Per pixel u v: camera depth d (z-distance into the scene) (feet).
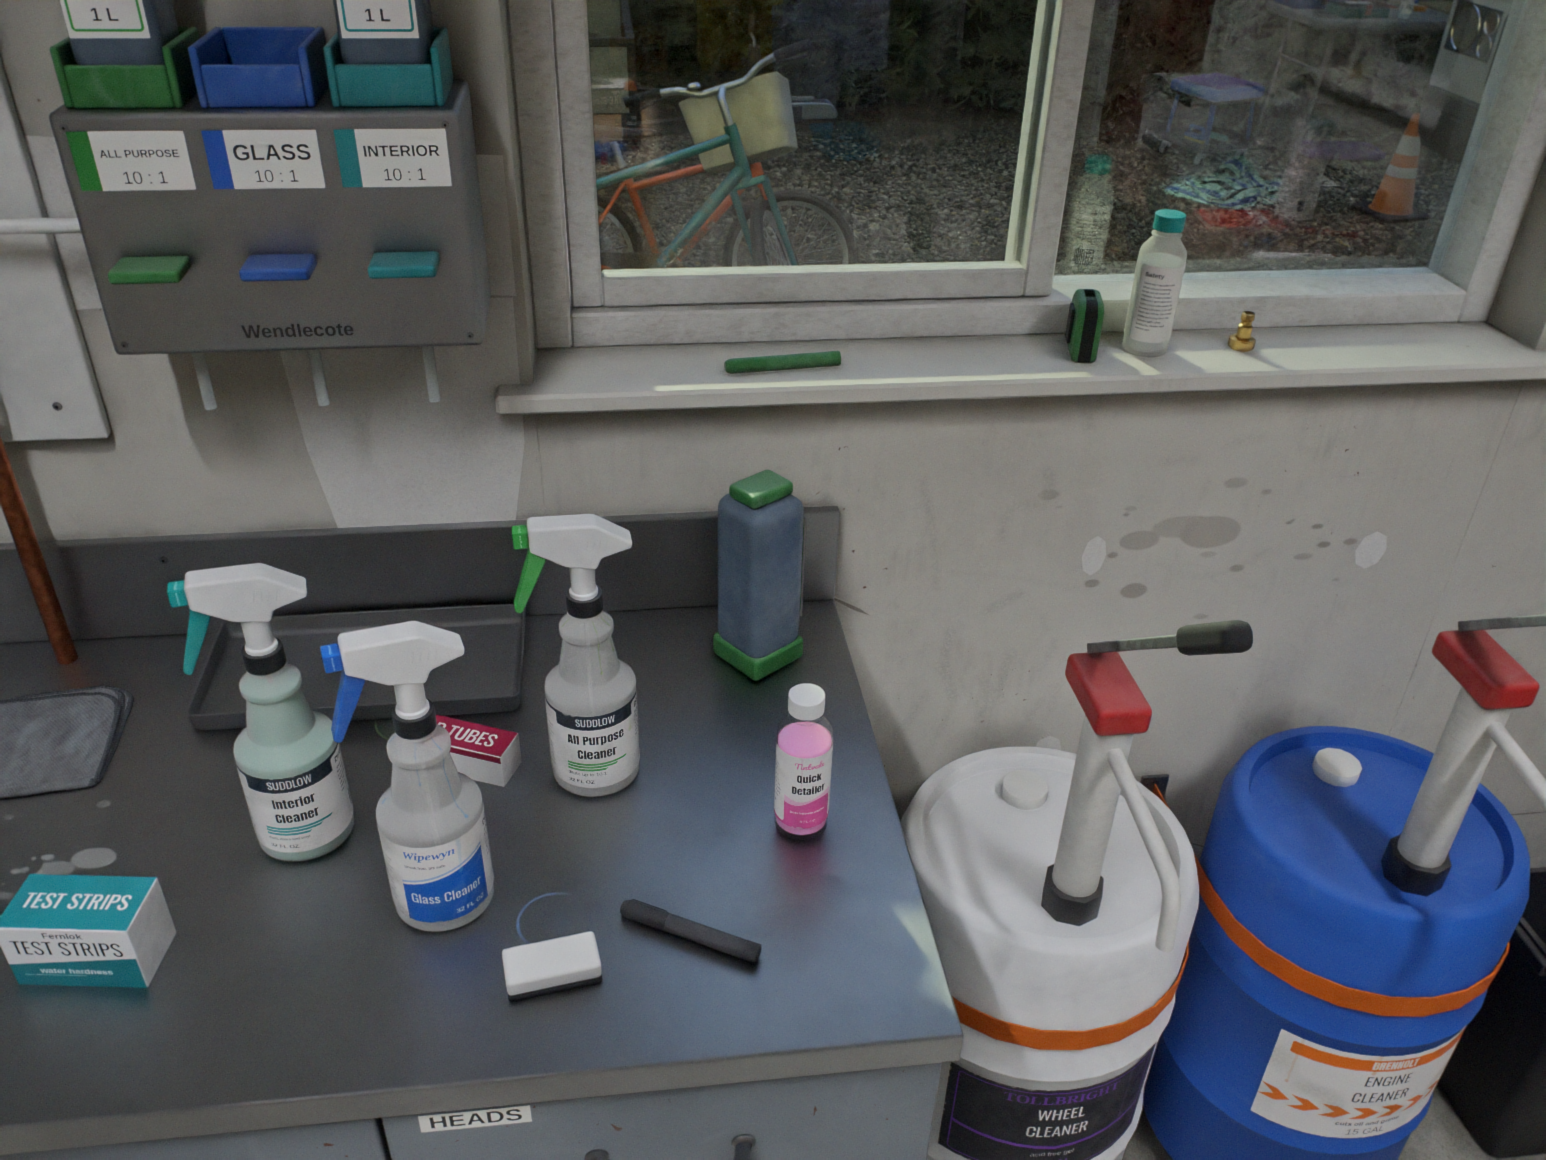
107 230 3.653
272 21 3.796
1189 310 5.058
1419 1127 6.497
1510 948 5.997
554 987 3.503
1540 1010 5.826
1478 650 4.615
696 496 4.884
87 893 3.475
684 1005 3.485
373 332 3.920
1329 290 5.146
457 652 3.310
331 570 4.801
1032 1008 4.815
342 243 3.758
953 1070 5.193
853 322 4.903
